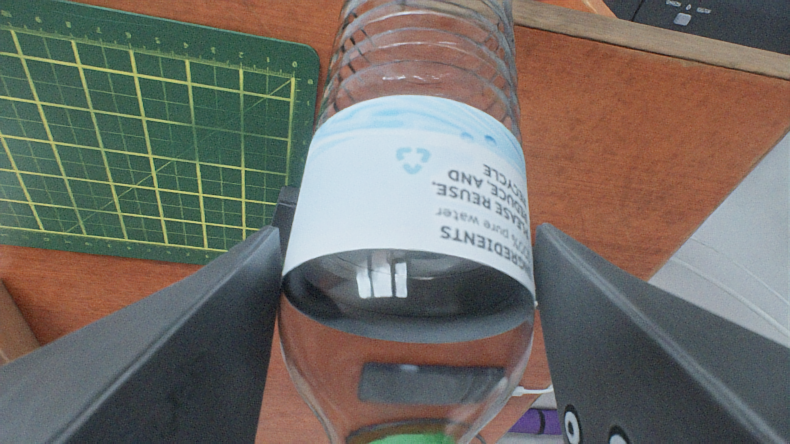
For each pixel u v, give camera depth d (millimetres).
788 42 624
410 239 84
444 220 87
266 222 311
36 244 319
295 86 243
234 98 247
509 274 89
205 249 328
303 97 248
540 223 323
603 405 72
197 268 346
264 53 230
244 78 239
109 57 229
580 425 80
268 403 506
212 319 72
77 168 276
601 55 239
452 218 87
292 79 240
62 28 219
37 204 294
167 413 60
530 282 96
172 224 310
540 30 229
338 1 216
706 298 864
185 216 305
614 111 262
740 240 811
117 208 299
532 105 258
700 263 887
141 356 56
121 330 61
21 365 54
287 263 98
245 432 85
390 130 98
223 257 85
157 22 218
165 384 60
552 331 93
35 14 214
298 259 93
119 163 274
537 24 227
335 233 89
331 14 220
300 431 561
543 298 98
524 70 243
